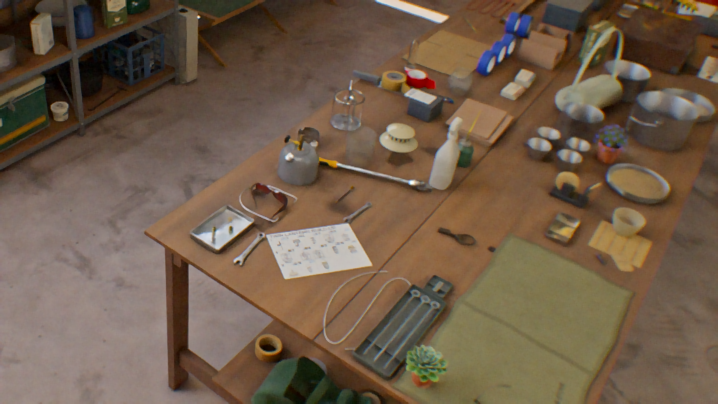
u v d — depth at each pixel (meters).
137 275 3.321
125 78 4.721
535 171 2.535
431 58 3.300
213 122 4.450
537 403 1.705
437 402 1.723
